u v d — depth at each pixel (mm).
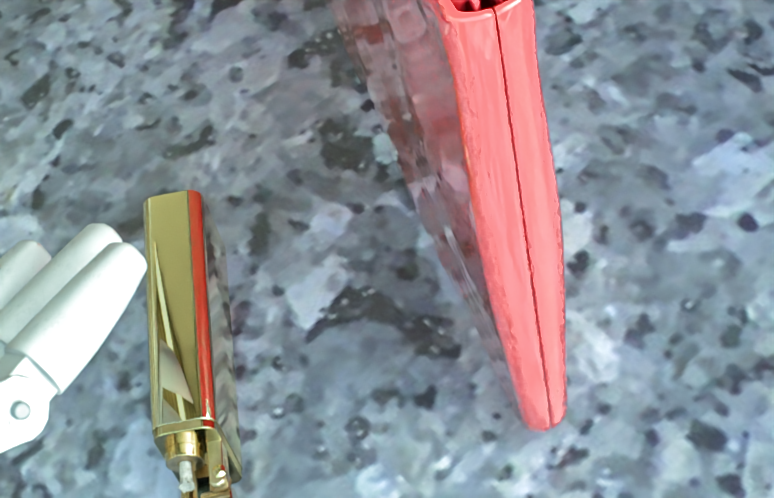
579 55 394
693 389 336
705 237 358
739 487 322
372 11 302
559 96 388
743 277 350
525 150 243
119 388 359
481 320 320
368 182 382
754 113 376
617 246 360
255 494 338
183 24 422
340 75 403
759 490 321
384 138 379
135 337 366
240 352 360
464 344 352
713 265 353
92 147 402
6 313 290
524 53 225
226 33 417
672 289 352
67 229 388
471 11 216
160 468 345
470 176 249
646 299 351
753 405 332
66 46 424
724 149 371
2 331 286
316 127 394
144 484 344
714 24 394
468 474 333
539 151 246
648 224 362
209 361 328
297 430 346
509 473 332
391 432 342
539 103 237
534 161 247
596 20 400
